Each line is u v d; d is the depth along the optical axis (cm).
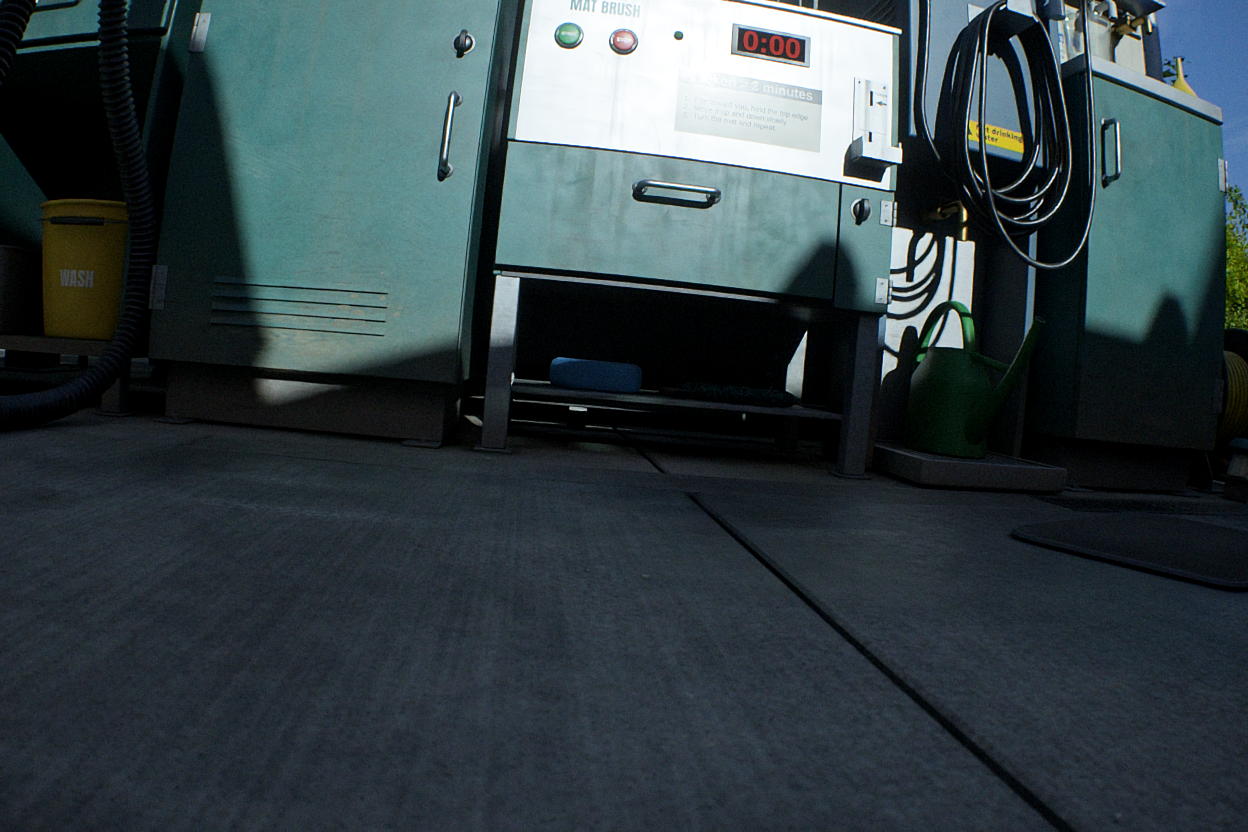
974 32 129.7
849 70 131.8
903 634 52.3
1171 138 139.9
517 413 208.0
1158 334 142.2
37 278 136.8
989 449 164.4
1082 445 148.1
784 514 97.4
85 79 136.0
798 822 27.9
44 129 155.4
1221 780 28.0
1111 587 66.8
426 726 33.7
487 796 28.4
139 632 38.0
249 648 39.1
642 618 52.8
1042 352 154.1
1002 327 162.3
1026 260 129.0
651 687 41.1
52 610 37.9
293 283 124.8
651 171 129.7
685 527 84.7
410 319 127.5
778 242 132.6
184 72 129.2
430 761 30.5
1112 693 40.4
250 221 123.5
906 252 168.1
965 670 45.2
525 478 108.7
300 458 105.4
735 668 44.7
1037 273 156.9
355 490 86.7
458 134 126.1
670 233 130.7
